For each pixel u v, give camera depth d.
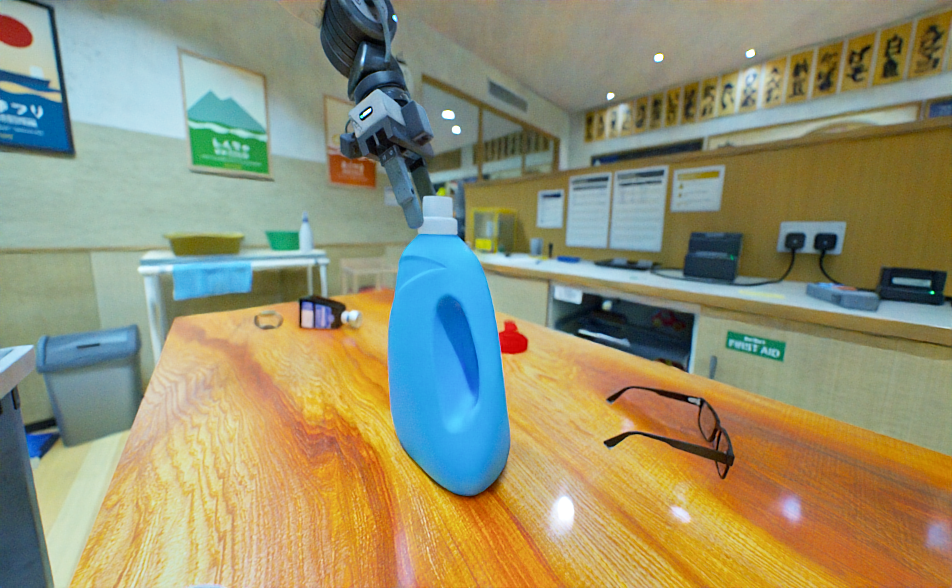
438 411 0.330
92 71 1.616
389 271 2.488
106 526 0.290
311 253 2.028
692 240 1.047
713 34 3.050
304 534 0.288
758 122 3.519
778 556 0.281
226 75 1.997
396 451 0.398
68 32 1.551
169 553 0.268
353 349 0.721
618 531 0.300
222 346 0.717
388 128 0.321
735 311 0.745
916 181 0.836
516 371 0.633
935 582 0.263
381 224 2.905
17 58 1.454
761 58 3.435
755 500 0.340
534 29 3.054
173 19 1.806
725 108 3.711
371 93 0.322
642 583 0.256
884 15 2.726
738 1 2.613
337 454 0.390
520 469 0.374
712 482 0.363
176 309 1.929
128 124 1.723
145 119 1.767
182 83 1.848
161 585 0.245
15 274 1.501
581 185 1.558
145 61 1.745
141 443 0.399
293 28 2.240
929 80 2.690
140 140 1.761
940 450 0.547
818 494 0.350
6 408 0.445
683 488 0.353
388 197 2.924
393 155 0.340
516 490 0.344
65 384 1.455
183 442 0.403
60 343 1.463
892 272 0.785
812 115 3.210
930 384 0.549
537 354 0.724
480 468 0.317
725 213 1.144
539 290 1.178
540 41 3.244
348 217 2.671
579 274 1.040
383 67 0.351
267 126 2.173
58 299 1.601
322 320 0.848
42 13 1.490
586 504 0.329
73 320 1.643
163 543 0.276
